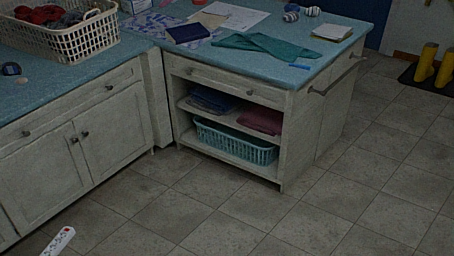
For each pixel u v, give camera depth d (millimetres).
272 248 2378
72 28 2037
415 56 3740
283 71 2122
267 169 2647
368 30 2459
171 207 2598
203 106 2625
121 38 2382
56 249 2343
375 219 2519
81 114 2236
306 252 2357
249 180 2756
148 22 2519
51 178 2271
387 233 2445
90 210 2587
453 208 2574
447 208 2574
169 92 2611
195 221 2519
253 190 2693
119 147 2576
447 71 3311
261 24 2490
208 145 2813
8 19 2142
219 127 2941
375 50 3938
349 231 2457
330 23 2492
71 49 2166
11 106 1930
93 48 2256
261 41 2337
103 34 2410
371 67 3727
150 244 2404
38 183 2218
